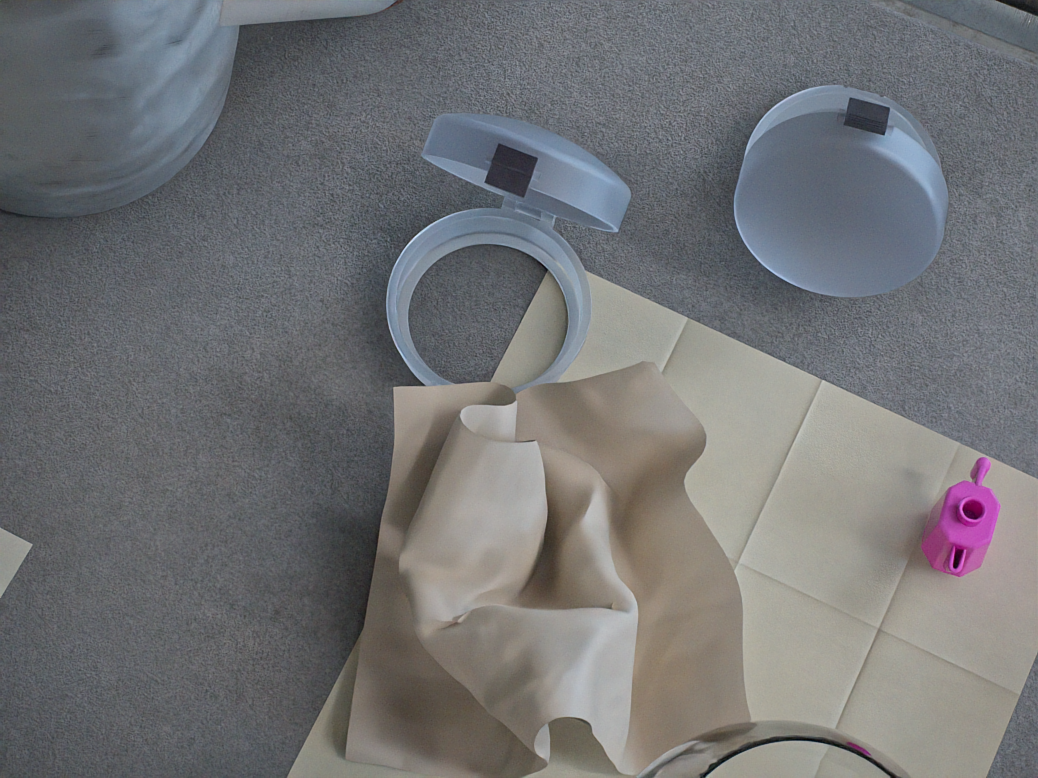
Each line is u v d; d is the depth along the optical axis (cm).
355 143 99.2
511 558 90.1
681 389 96.2
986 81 101.3
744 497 94.8
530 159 89.0
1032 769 91.6
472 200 98.6
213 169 98.6
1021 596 93.9
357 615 92.6
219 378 95.6
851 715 92.0
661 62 101.0
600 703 87.2
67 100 89.8
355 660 92.0
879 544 94.3
